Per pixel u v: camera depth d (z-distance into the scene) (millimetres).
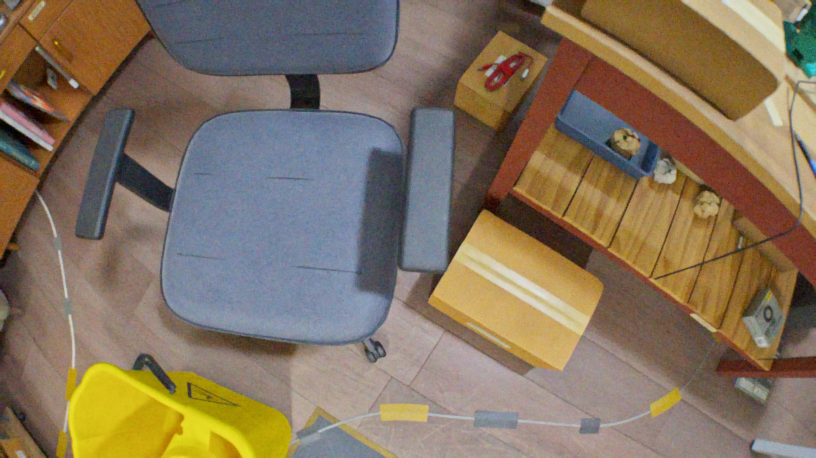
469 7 1459
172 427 1114
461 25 1438
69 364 1167
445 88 1373
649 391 1144
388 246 782
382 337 1198
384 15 583
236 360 1183
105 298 1222
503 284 998
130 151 1343
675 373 1154
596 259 1241
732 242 953
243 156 818
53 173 1336
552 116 666
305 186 802
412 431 1137
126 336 1195
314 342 756
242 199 800
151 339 1194
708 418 1111
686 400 1131
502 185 1012
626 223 967
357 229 779
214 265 763
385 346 1192
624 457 1099
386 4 564
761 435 1078
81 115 1392
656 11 359
